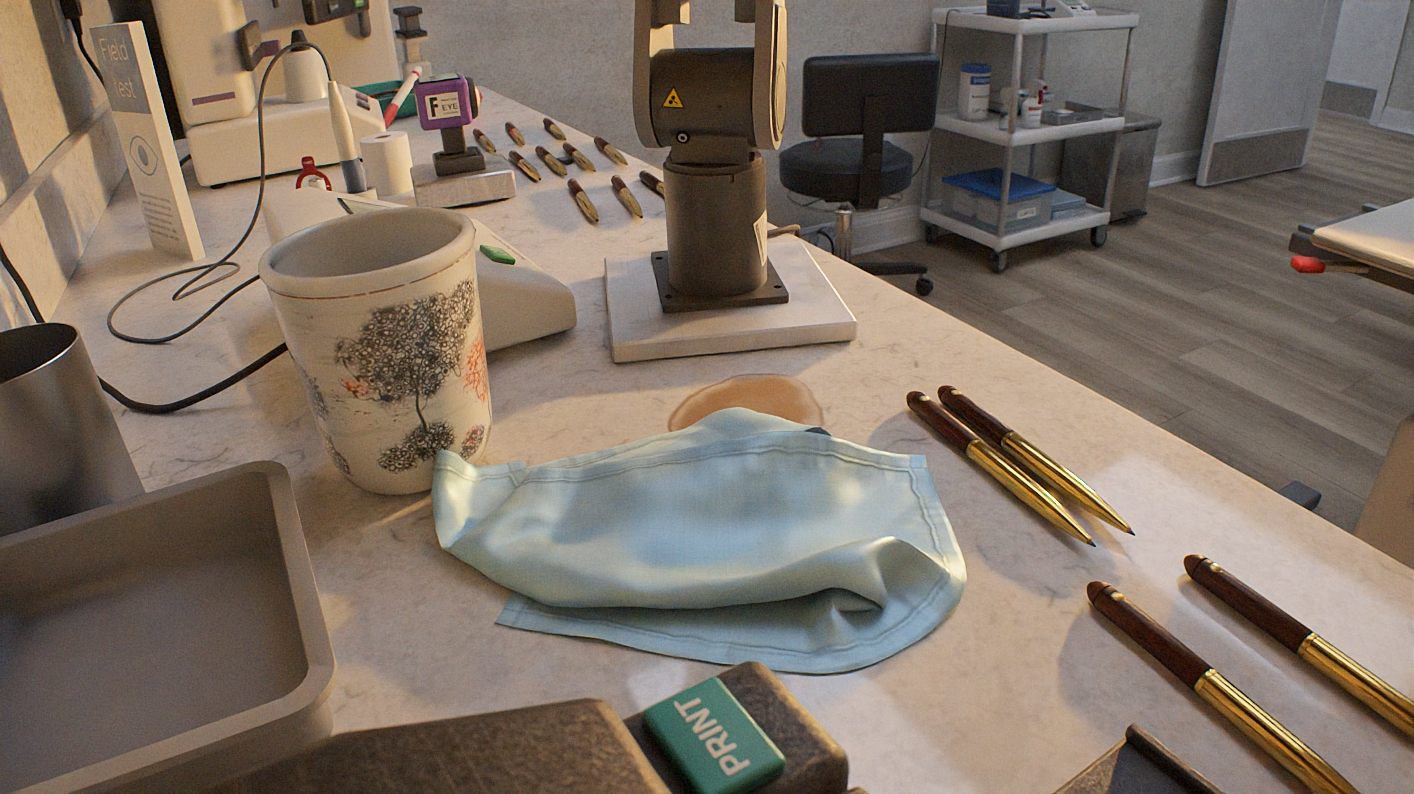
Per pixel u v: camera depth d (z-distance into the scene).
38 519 0.340
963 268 2.983
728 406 0.455
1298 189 3.763
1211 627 0.297
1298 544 0.332
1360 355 2.304
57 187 0.726
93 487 0.354
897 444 0.417
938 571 0.320
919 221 3.230
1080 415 0.432
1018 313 2.641
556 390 0.481
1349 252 1.094
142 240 0.795
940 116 2.901
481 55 2.257
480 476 0.399
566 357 0.516
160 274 0.700
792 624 0.314
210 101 0.912
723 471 0.371
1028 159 3.384
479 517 0.377
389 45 1.580
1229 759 0.247
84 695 0.286
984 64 2.852
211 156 0.925
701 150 0.501
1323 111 5.389
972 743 0.263
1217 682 0.262
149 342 0.570
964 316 2.637
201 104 0.910
